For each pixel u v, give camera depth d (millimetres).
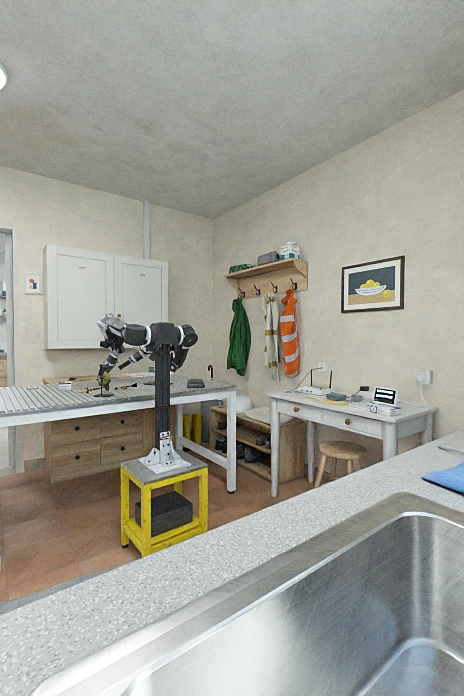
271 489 2442
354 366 2427
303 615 350
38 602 317
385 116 2080
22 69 1726
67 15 1435
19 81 1807
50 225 2918
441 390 1963
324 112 2046
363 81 1797
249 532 432
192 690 271
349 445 2213
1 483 2629
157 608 310
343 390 2505
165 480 1650
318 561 373
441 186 1947
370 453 2335
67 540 1898
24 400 1898
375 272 2274
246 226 3412
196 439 3453
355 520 454
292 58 1651
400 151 2136
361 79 1783
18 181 2770
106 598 322
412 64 1684
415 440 2087
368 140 2314
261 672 314
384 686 404
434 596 465
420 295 2050
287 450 2671
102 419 2818
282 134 2269
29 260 2831
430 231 1999
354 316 2421
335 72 1737
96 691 235
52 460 2601
